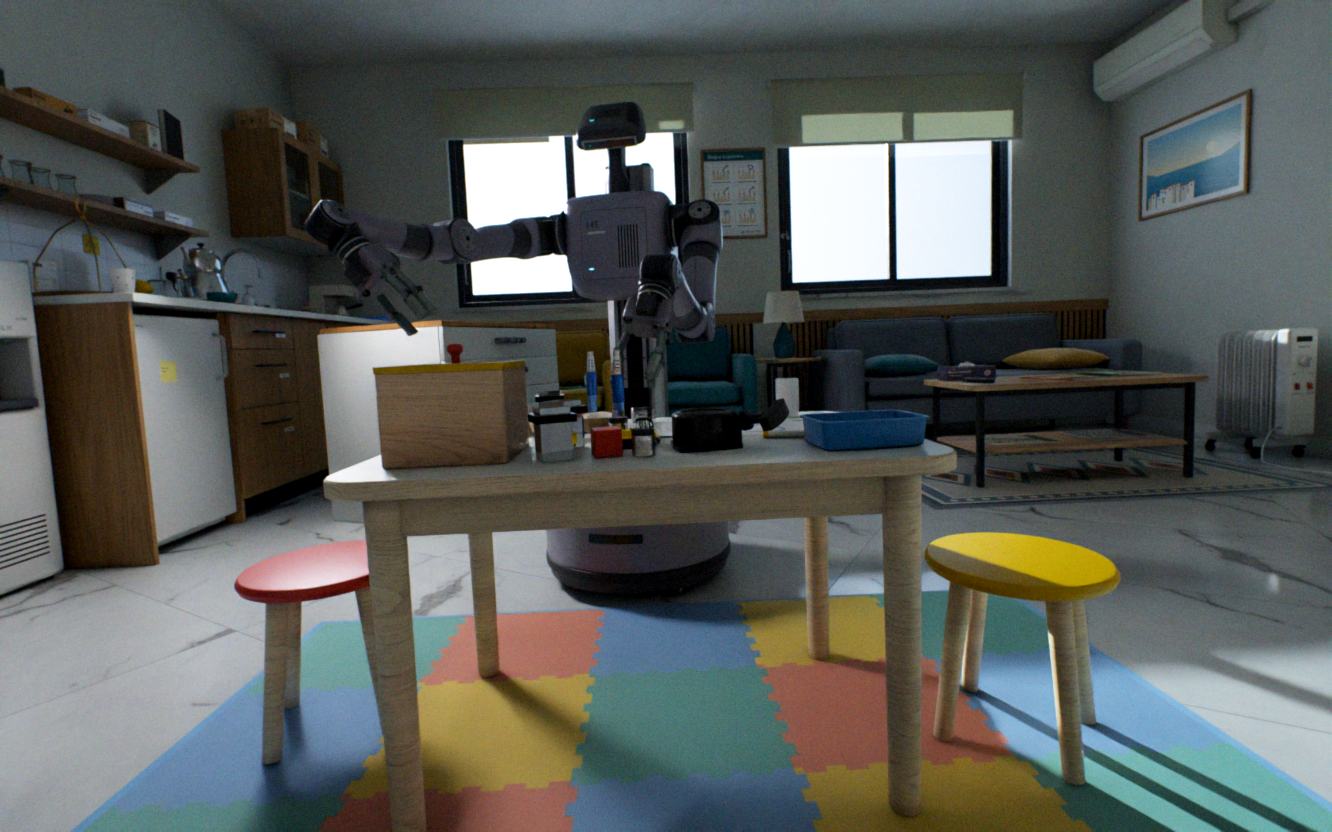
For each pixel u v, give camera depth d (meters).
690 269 1.534
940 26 3.941
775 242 4.295
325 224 1.137
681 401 3.566
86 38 2.597
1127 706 1.074
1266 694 1.102
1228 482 2.583
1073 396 3.605
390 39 3.825
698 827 0.842
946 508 2.380
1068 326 4.394
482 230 1.488
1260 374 3.071
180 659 1.403
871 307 4.349
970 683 1.132
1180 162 3.745
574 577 1.624
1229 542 1.884
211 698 1.232
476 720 1.111
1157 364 3.988
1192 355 3.730
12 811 0.936
